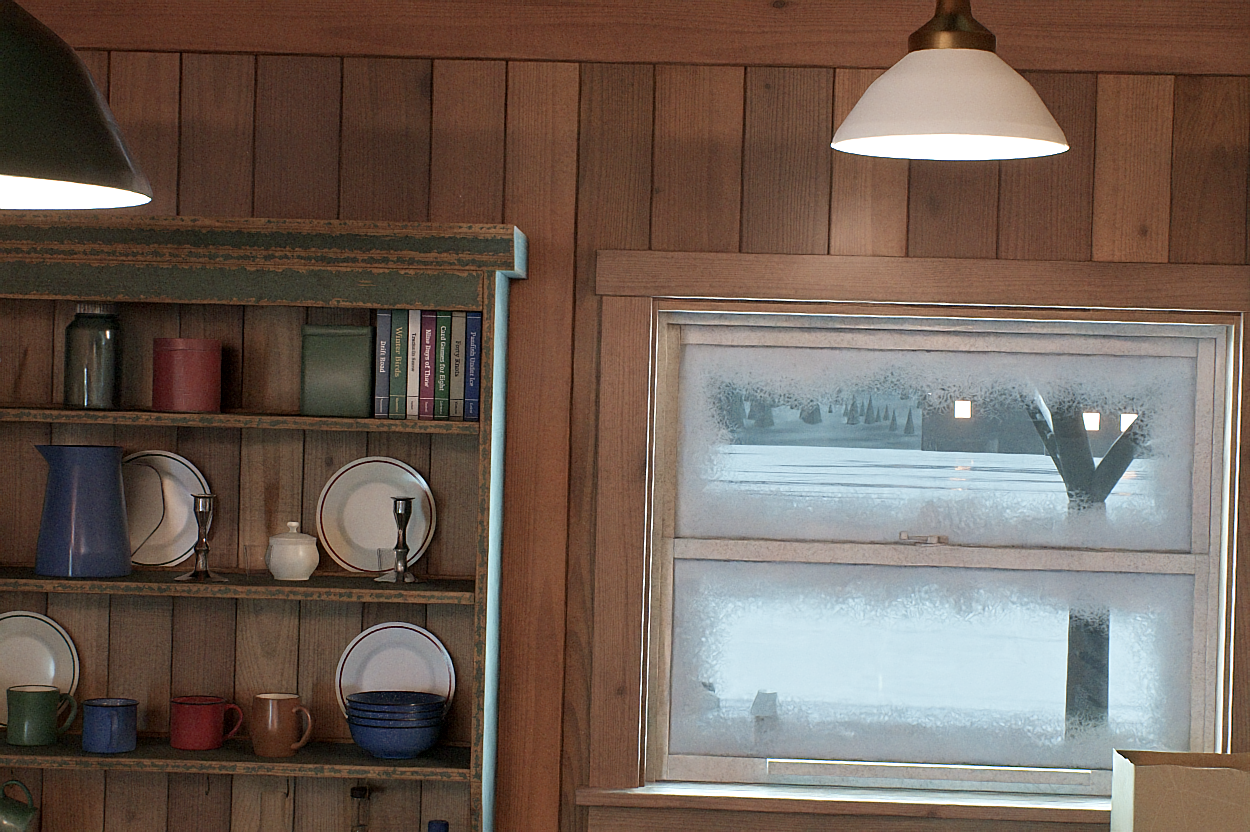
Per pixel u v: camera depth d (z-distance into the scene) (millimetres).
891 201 3916
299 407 3941
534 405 3943
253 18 3925
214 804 3956
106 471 3759
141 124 3960
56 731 3812
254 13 3925
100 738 3720
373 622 3942
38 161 1433
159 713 3957
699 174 3927
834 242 3921
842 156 3918
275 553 3787
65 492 3739
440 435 3933
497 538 3811
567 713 3948
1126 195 3902
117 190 1640
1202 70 3870
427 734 3730
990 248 3912
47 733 3791
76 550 3725
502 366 3813
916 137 3098
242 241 3640
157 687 3956
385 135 3945
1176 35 3870
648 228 3932
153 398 3776
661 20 3901
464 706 3938
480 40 3912
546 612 3947
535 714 3950
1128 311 3905
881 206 3917
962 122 2822
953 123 2823
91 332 3952
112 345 3951
